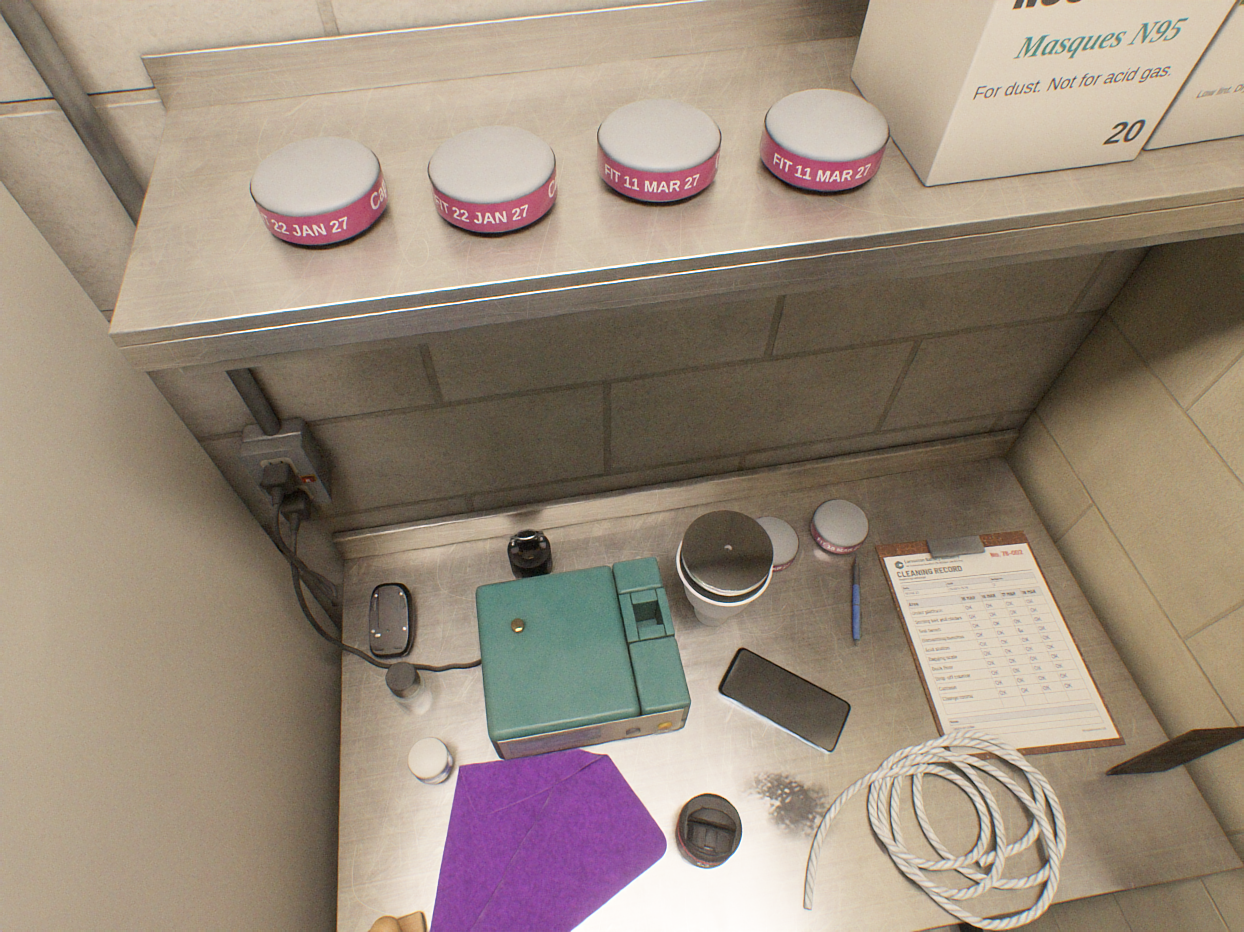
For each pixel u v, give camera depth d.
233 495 0.885
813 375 0.982
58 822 0.511
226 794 0.755
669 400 0.975
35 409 0.550
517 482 1.068
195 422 0.863
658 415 0.997
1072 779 0.936
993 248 0.505
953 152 0.483
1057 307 0.952
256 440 0.867
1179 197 0.495
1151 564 0.959
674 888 0.879
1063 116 0.475
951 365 1.014
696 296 0.496
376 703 1.009
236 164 0.534
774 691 0.998
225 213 0.503
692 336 0.885
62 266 0.611
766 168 0.518
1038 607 1.060
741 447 1.090
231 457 0.923
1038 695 0.991
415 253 0.476
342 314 0.459
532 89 0.581
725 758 0.960
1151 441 0.930
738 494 1.165
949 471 1.198
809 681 1.006
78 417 0.601
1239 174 0.503
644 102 0.507
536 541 1.056
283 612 0.991
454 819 0.924
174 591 0.712
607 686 0.904
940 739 0.947
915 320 0.927
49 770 0.509
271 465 0.866
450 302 0.467
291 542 0.883
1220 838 0.896
